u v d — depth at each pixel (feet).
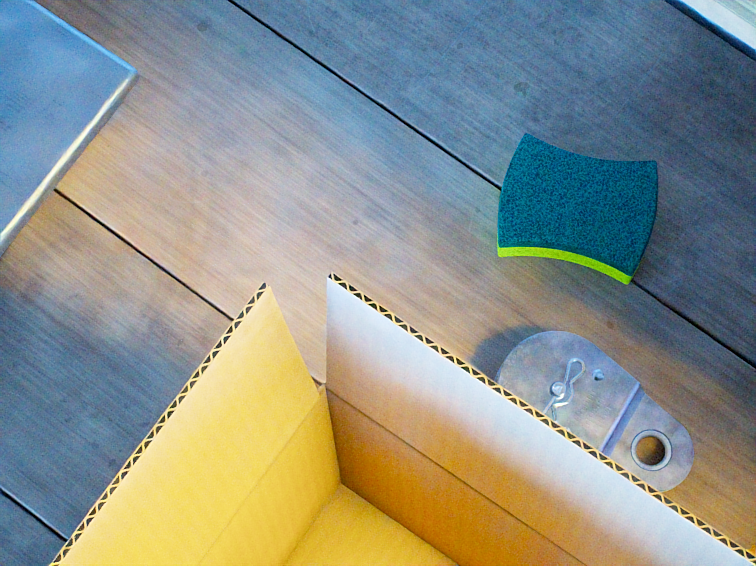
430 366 2.936
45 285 4.178
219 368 2.922
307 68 4.303
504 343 4.127
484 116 4.265
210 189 4.231
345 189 4.225
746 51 4.328
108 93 4.111
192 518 3.154
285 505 3.632
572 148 4.242
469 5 4.337
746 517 4.018
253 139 4.260
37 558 4.020
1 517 4.044
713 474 4.044
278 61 4.309
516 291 4.157
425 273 4.171
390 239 4.193
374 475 3.748
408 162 4.240
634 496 2.852
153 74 4.305
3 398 4.113
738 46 4.333
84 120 4.095
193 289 4.175
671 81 4.280
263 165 4.243
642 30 4.314
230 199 4.224
